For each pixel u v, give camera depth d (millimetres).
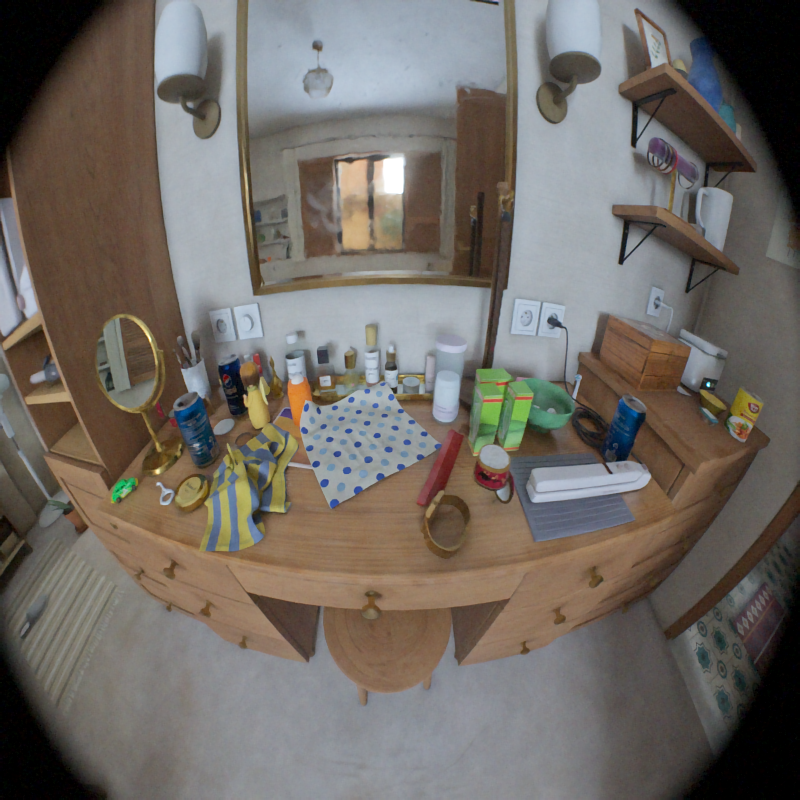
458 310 604
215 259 534
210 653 672
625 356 479
